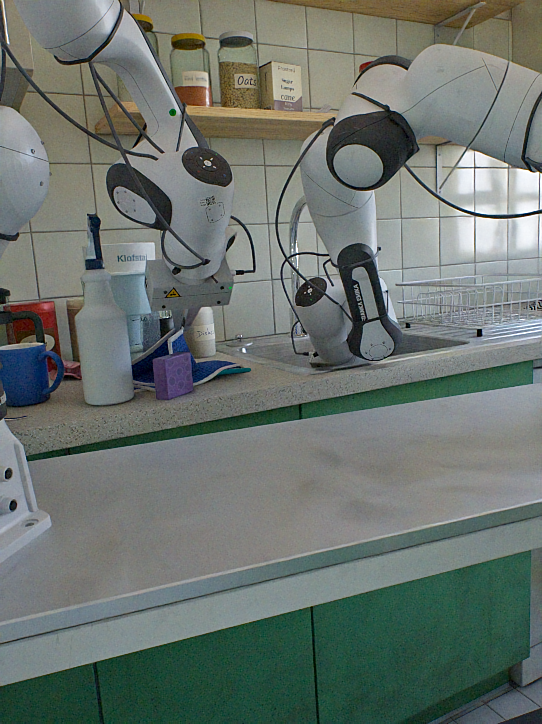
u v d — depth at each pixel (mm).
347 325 1133
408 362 1167
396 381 1146
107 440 930
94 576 482
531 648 1520
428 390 1215
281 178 1642
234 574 479
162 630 468
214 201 808
